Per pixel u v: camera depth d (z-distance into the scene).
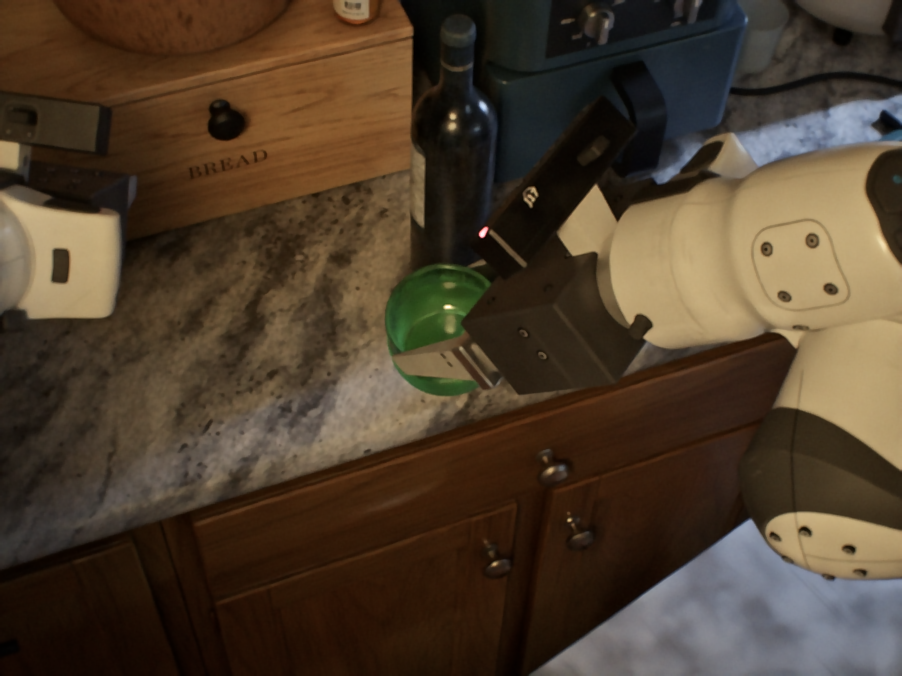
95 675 1.362
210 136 1.232
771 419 0.658
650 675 1.080
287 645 1.478
